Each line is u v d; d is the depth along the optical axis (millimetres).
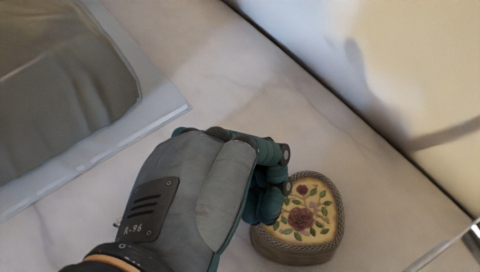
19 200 428
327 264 415
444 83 395
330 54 494
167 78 513
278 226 397
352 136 487
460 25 350
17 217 420
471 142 405
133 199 265
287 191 308
